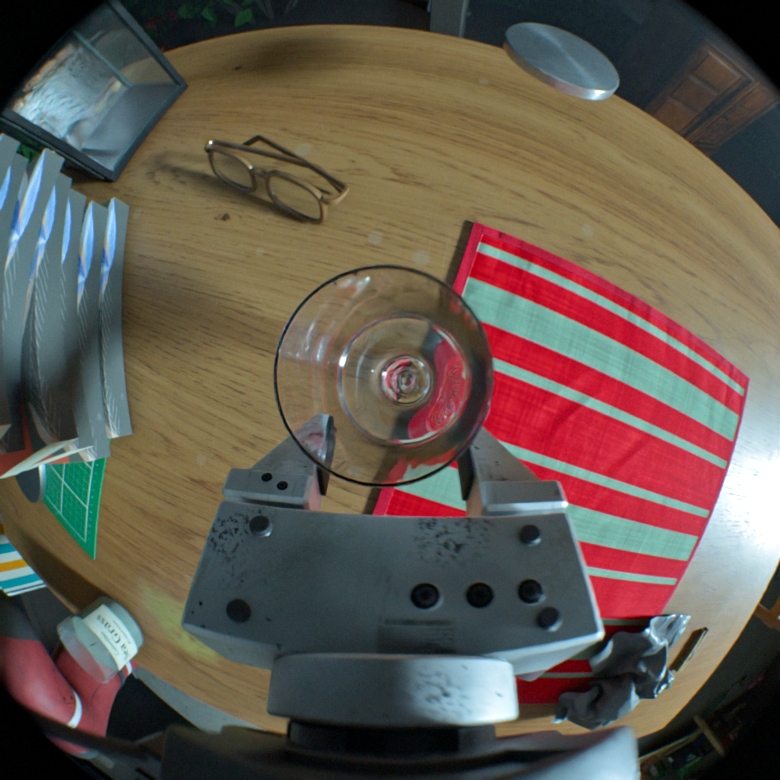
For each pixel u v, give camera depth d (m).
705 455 0.229
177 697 0.437
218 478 0.245
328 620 0.068
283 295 0.237
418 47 0.222
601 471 0.233
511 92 0.223
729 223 0.218
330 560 0.081
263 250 0.236
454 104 0.225
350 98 0.228
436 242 0.232
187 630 0.060
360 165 0.231
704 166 0.216
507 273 0.229
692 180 0.218
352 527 0.090
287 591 0.073
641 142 0.219
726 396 0.226
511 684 0.057
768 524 0.230
